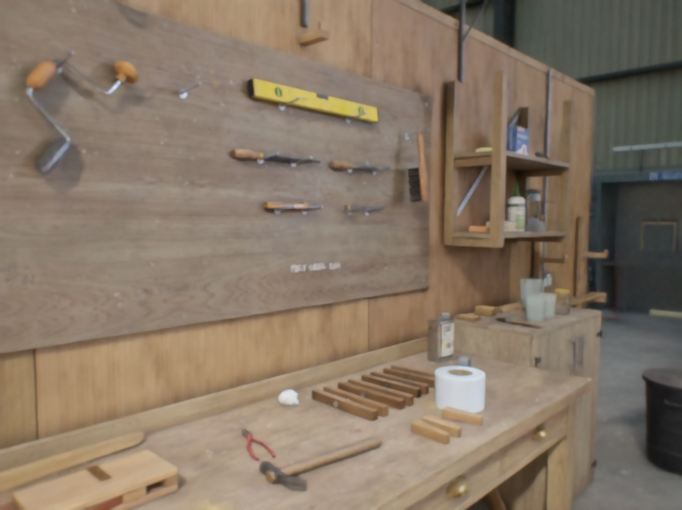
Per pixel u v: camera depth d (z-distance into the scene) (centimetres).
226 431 148.3
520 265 312.7
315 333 195.1
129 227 141.0
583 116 370.7
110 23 134.6
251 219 169.3
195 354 159.5
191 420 155.2
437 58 241.1
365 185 207.6
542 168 290.5
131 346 145.1
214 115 157.6
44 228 126.2
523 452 170.1
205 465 127.8
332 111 188.0
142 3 142.2
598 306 876.4
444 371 170.6
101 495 103.5
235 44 161.5
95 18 131.9
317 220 190.1
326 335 199.3
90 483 108.0
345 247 201.3
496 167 230.7
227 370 168.1
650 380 318.8
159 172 146.2
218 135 159.0
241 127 164.7
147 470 113.6
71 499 101.8
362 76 203.0
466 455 135.3
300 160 177.4
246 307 169.8
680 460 308.8
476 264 276.0
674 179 780.4
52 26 125.1
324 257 193.6
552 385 191.5
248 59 165.2
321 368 192.6
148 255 145.2
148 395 149.4
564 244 358.6
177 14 149.5
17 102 120.7
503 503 206.3
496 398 177.1
